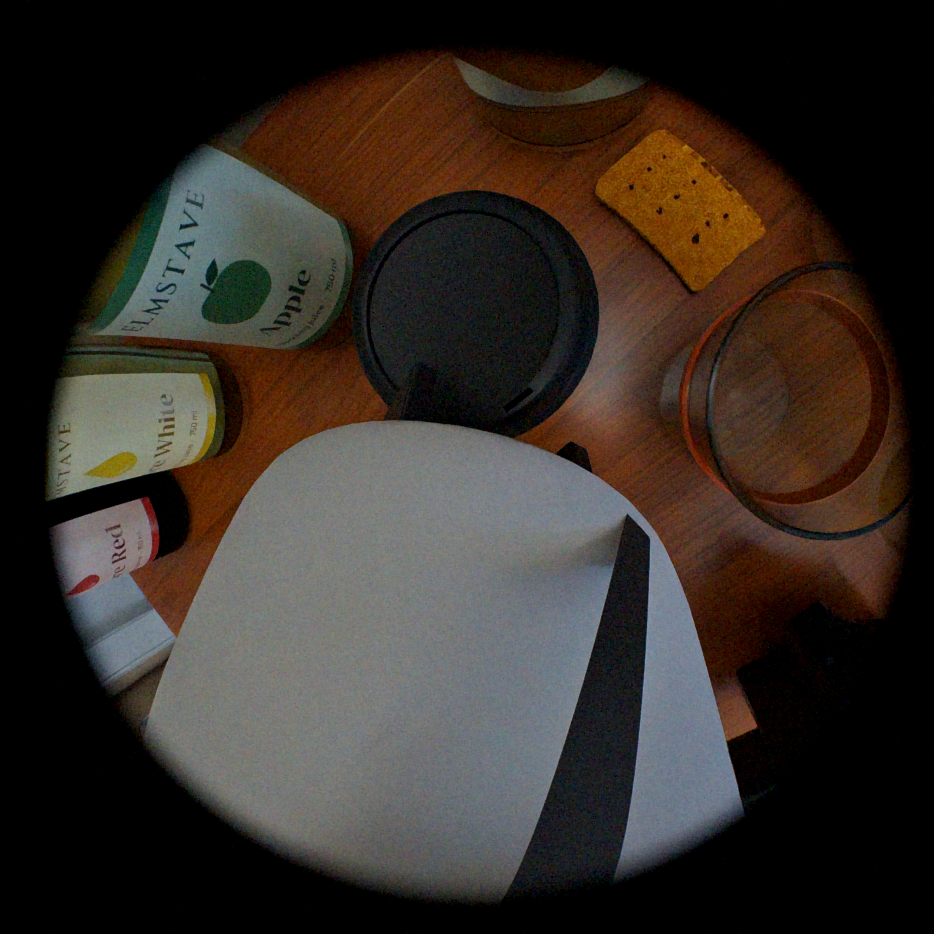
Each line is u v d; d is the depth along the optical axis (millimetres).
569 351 82
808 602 179
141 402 162
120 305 88
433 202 83
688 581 193
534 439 196
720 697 202
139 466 174
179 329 116
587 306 86
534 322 84
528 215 79
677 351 171
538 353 85
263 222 113
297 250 132
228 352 230
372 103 176
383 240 88
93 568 195
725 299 161
